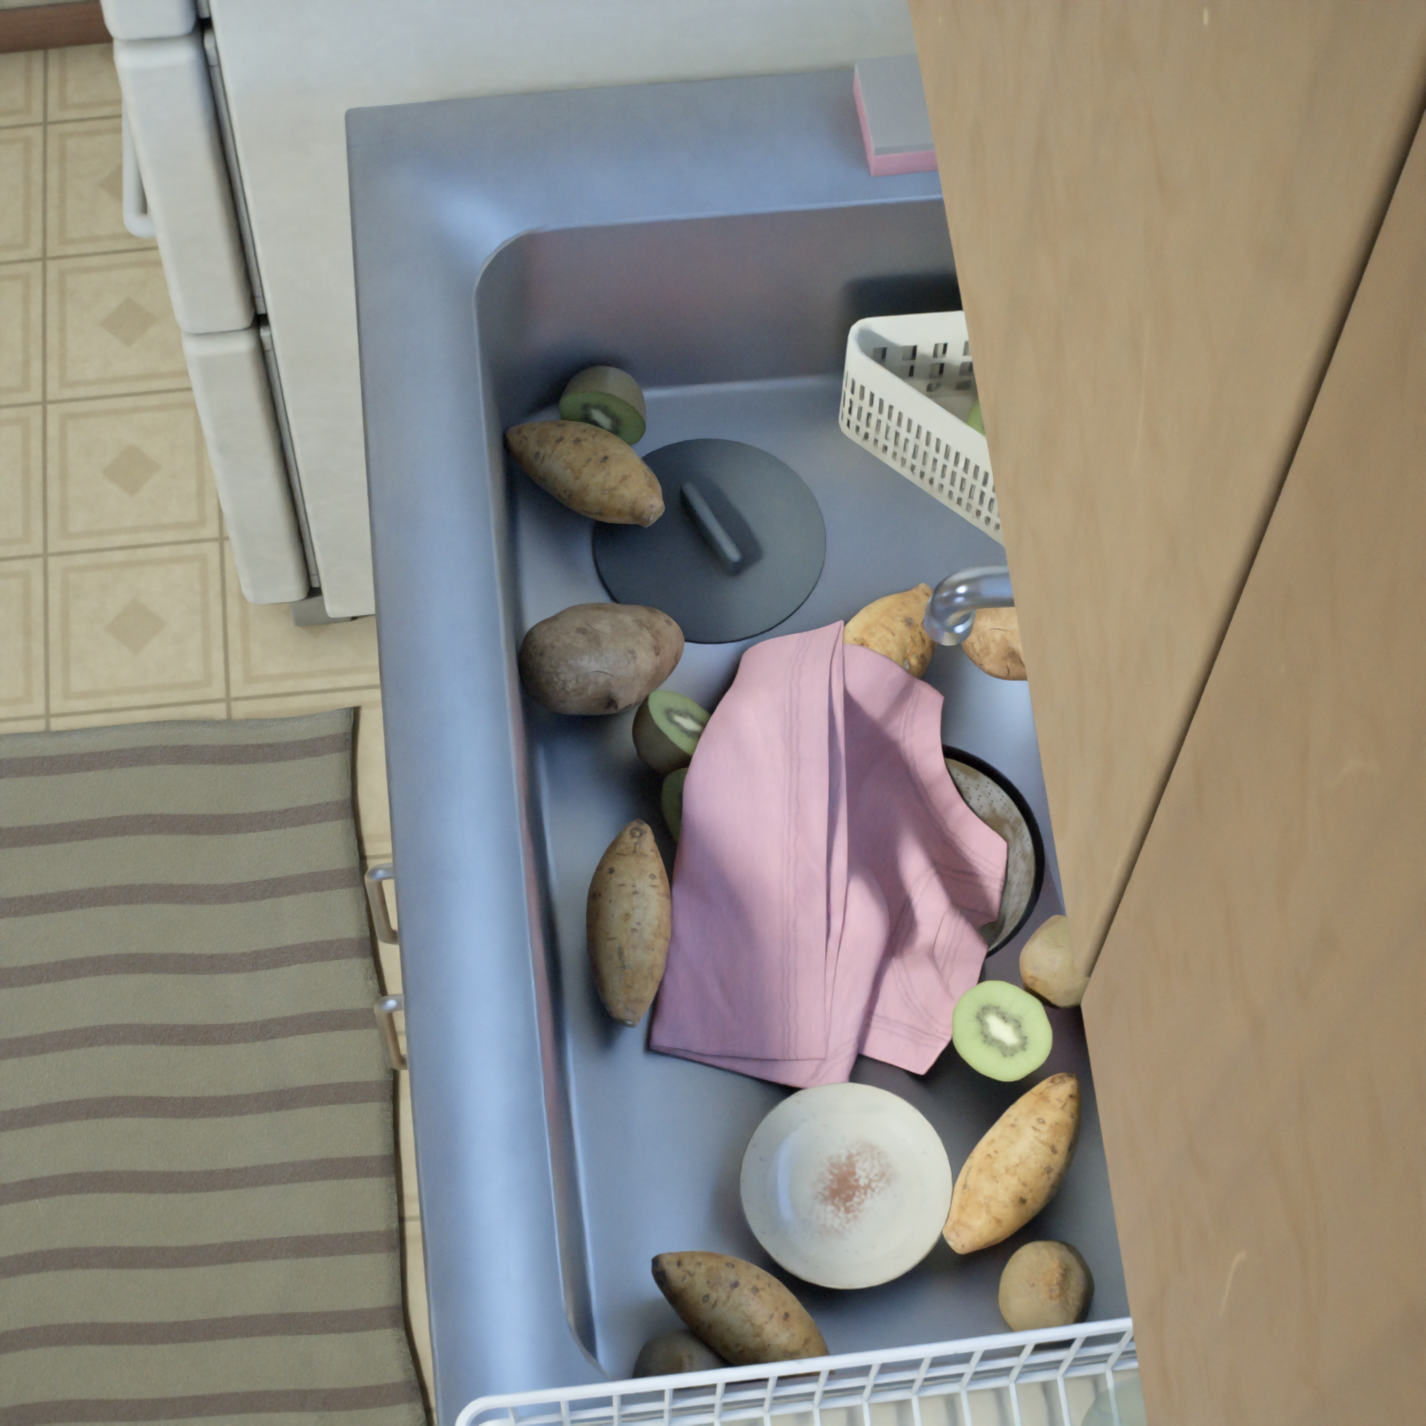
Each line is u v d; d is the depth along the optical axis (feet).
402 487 5.502
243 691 8.217
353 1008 7.804
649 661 5.789
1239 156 1.557
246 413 7.179
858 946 5.743
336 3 5.822
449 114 5.857
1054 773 2.275
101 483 8.481
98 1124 7.665
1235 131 1.560
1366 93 1.322
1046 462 2.192
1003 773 5.937
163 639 8.278
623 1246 5.519
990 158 2.301
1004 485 2.381
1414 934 1.373
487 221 5.752
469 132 5.839
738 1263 5.367
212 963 7.862
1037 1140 5.445
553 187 5.788
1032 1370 4.784
